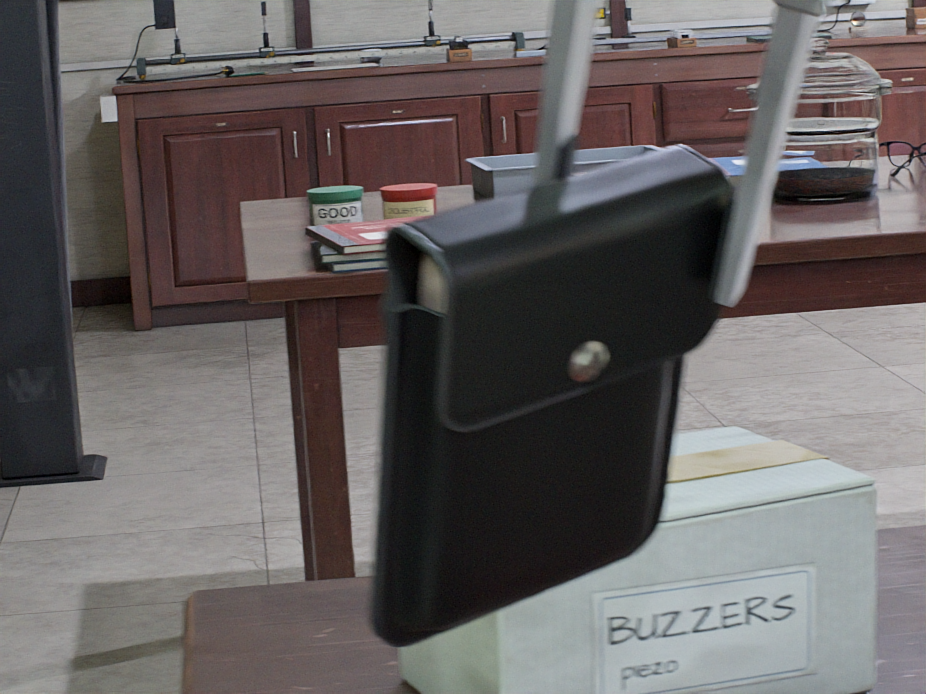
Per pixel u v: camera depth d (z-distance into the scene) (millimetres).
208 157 7868
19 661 4210
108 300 8616
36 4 5500
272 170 7900
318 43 8564
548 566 675
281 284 3313
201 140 7856
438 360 613
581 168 4122
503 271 598
